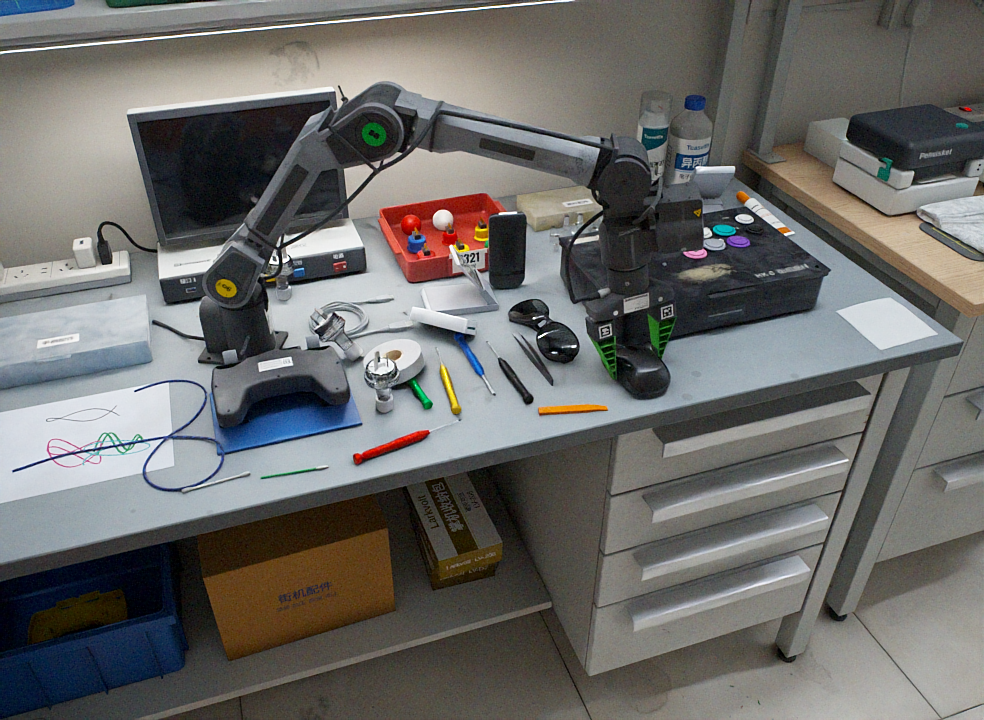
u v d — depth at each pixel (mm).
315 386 1009
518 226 1202
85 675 1361
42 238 1325
